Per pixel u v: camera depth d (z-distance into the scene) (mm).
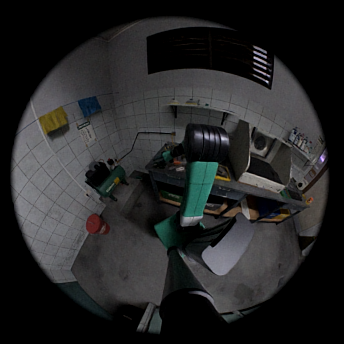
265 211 707
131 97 762
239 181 565
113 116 954
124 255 706
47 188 288
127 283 419
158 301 277
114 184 966
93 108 546
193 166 189
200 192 226
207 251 131
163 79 545
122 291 311
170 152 521
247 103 432
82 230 701
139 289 385
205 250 133
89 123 649
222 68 308
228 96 481
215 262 108
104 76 446
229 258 106
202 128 149
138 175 1774
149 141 1212
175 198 1075
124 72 489
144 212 1196
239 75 271
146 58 352
